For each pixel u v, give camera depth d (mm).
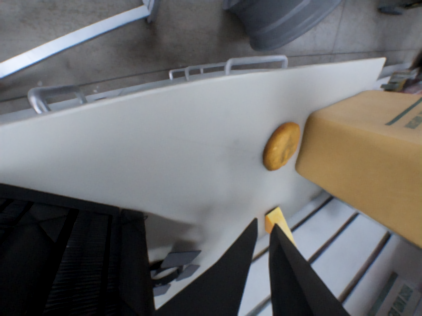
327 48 1366
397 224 167
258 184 260
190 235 235
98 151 114
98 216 124
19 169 93
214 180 198
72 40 499
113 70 703
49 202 102
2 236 73
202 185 191
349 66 231
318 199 519
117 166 127
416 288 278
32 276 67
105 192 133
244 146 195
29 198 95
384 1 1388
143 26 675
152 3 487
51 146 96
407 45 2350
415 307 256
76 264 83
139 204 158
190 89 127
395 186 160
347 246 373
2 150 84
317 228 430
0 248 67
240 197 251
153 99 116
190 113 138
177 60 823
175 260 225
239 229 316
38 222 88
